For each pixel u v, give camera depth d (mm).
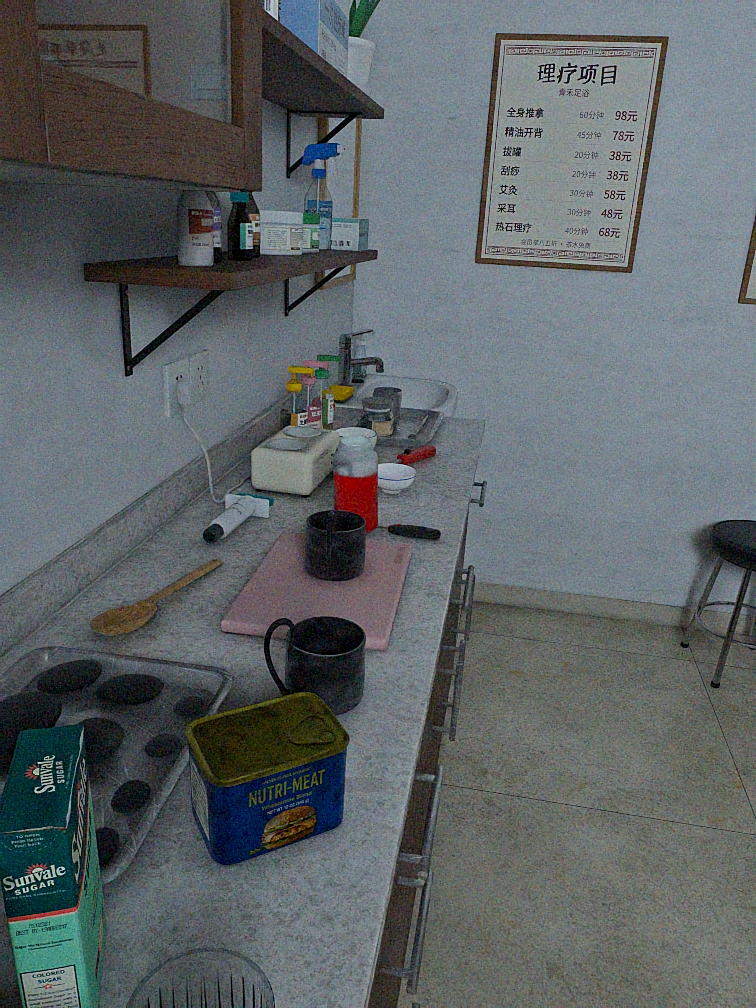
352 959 538
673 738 2167
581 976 1459
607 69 2231
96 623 920
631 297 2443
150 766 708
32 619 921
